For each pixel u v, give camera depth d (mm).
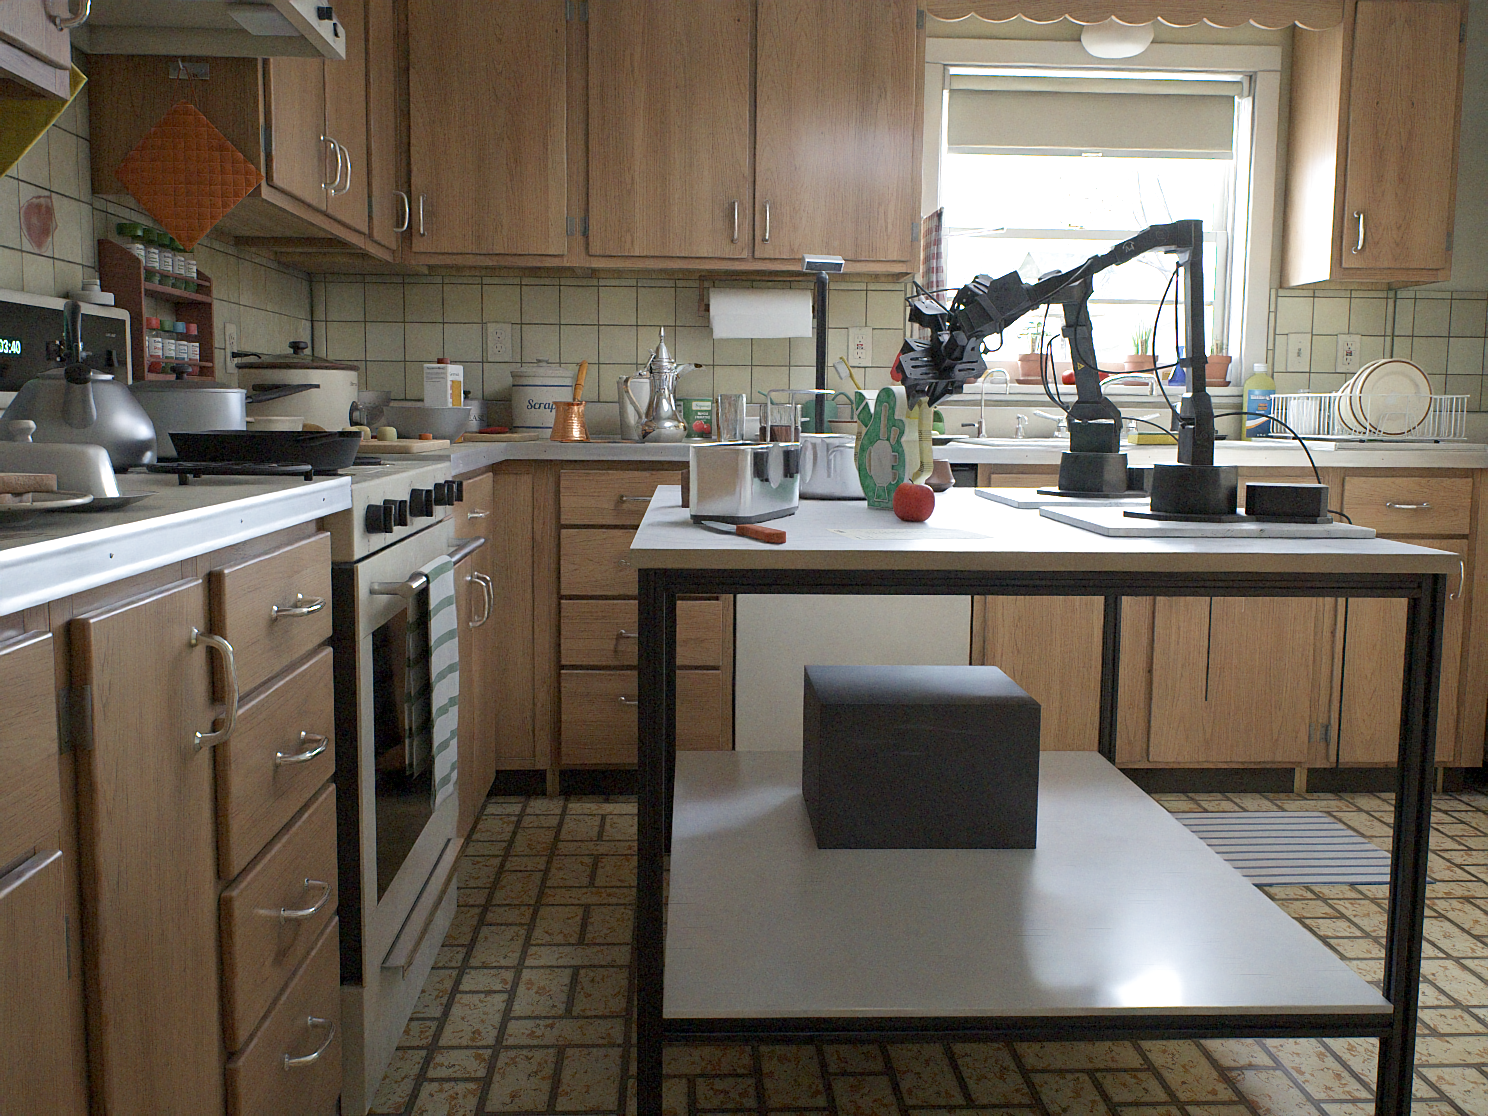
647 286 3885
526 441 3436
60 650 992
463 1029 2189
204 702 1249
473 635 2903
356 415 3016
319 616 1649
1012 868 2309
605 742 3401
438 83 3492
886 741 2381
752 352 3916
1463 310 4007
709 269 3834
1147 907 2135
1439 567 1719
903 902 2145
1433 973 2450
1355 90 3610
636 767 3429
